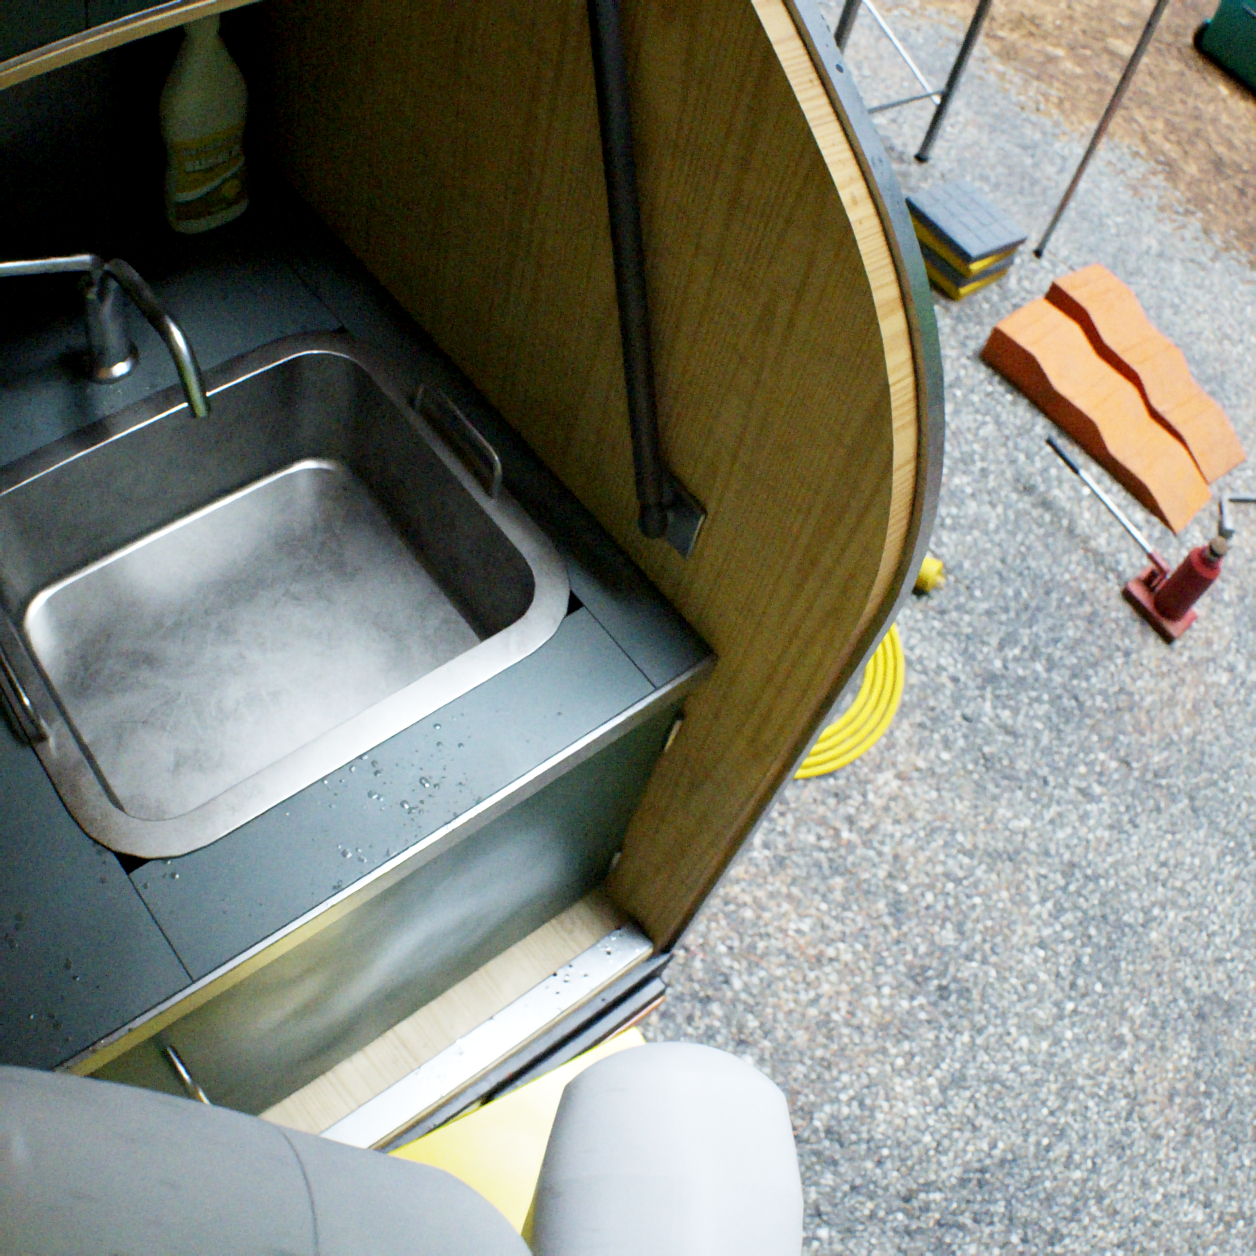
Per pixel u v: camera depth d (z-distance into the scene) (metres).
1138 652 2.147
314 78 0.938
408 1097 1.071
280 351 0.943
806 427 0.686
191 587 0.945
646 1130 0.438
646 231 0.713
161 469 0.925
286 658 0.928
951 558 2.178
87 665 0.890
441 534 0.960
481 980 1.159
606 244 0.749
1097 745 2.015
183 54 0.869
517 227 0.816
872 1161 1.566
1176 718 2.081
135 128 0.982
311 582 0.968
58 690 0.874
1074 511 2.309
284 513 0.999
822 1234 1.499
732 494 0.770
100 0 0.656
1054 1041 1.706
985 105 3.135
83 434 0.865
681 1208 0.417
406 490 0.975
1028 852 1.876
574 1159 0.443
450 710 0.805
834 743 1.907
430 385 0.903
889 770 1.913
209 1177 0.293
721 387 0.728
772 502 0.742
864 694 1.965
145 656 0.905
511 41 0.721
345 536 0.998
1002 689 2.040
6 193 0.933
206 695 0.898
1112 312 2.558
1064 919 1.822
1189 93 3.564
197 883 0.708
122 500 0.917
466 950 1.058
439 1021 1.129
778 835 1.816
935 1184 1.559
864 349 0.622
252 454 0.987
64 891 0.687
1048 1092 1.659
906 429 0.641
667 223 0.695
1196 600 2.117
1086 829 1.919
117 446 0.876
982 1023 1.705
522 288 0.846
